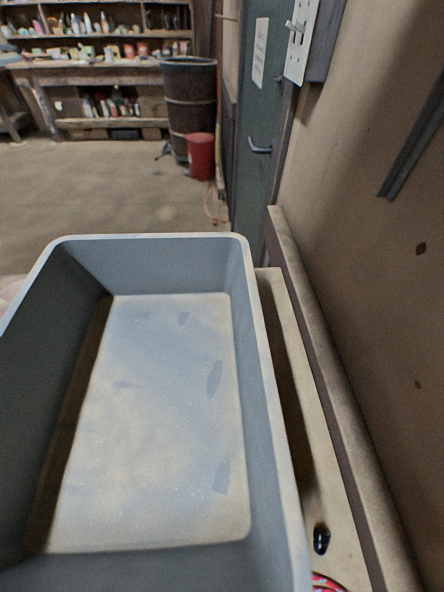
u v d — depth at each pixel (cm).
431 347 19.2
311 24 28.9
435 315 18.8
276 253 52.8
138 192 235.0
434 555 18.4
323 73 33.3
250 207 106.6
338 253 33.5
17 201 217.5
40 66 250.5
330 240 35.6
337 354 33.9
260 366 22.2
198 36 284.4
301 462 27.8
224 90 178.4
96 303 40.5
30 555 20.7
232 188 164.0
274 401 20.0
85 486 25.0
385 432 24.8
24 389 24.7
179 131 244.7
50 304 29.9
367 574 21.6
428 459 19.4
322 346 34.6
